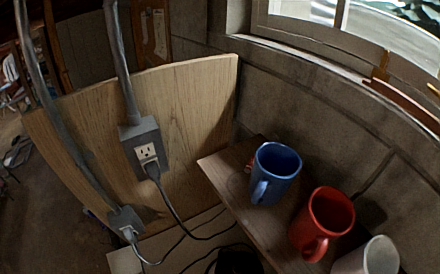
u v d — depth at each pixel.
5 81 3.253
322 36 0.310
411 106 0.153
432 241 0.095
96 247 1.182
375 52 0.221
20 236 0.979
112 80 0.249
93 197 0.344
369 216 0.237
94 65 1.378
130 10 1.270
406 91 0.189
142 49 1.560
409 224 0.152
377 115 0.198
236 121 0.578
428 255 0.093
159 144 0.308
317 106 0.300
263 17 0.429
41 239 1.066
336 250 0.224
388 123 0.183
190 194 0.550
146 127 0.289
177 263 0.505
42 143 0.218
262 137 0.464
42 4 0.755
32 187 1.526
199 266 0.501
